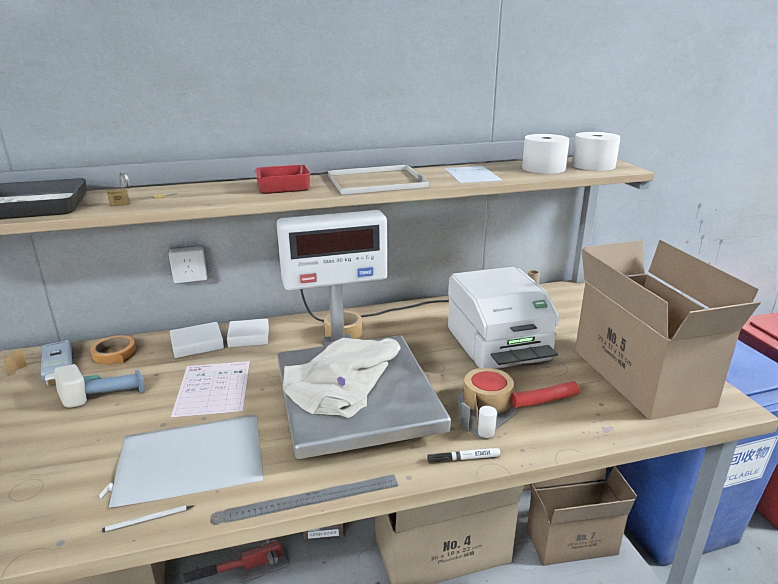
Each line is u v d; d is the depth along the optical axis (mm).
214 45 1332
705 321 1097
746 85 1741
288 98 1421
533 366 1389
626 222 1835
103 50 1280
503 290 1396
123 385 1281
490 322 1312
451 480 1050
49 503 1006
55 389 1316
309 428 1083
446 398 1275
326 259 1284
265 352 1455
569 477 1701
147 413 1234
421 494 1025
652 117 1704
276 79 1396
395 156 1508
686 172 1815
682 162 1796
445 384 1324
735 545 1946
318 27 1373
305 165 1381
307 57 1394
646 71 1638
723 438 1181
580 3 1510
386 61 1445
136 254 1483
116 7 1254
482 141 1598
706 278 1243
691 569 1445
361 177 1435
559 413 1224
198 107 1377
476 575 1618
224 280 1572
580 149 1487
